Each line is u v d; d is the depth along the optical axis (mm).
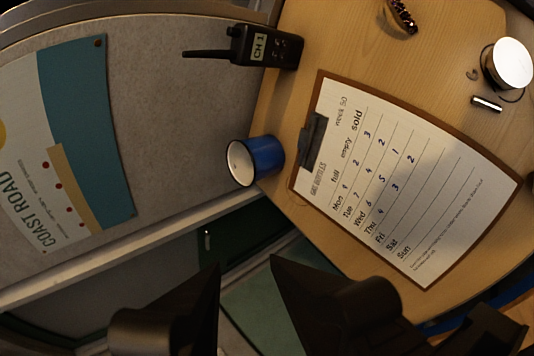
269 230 1230
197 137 357
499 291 620
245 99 377
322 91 282
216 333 75
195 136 352
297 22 269
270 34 228
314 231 392
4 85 65
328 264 1543
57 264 266
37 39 77
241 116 400
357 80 242
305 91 308
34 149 140
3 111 77
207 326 72
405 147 222
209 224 673
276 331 1069
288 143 371
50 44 96
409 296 266
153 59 212
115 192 289
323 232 375
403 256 260
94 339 566
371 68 222
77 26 111
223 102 346
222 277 1140
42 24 72
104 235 318
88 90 170
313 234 396
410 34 169
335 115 281
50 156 166
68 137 179
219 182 491
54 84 127
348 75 249
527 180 109
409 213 239
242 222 882
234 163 402
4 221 117
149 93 240
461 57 136
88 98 175
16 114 97
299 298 73
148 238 417
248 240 1092
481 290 166
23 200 146
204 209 529
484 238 164
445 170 190
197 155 386
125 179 294
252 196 614
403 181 236
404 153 225
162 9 175
